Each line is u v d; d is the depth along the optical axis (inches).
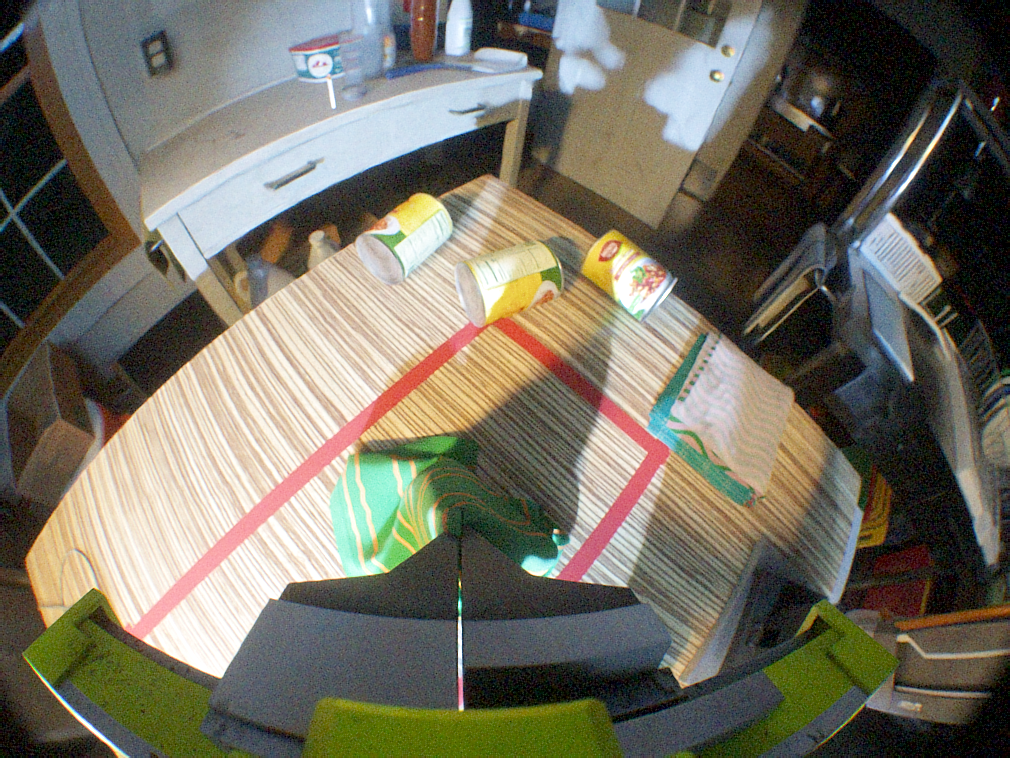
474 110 28.49
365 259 16.05
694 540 11.86
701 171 76.80
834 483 13.36
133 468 10.36
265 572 9.77
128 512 9.35
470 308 15.52
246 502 10.90
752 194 94.85
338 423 12.97
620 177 68.01
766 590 9.68
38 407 17.50
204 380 13.02
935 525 11.58
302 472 11.83
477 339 15.49
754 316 26.59
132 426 11.25
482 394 14.23
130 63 11.99
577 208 71.42
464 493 6.24
